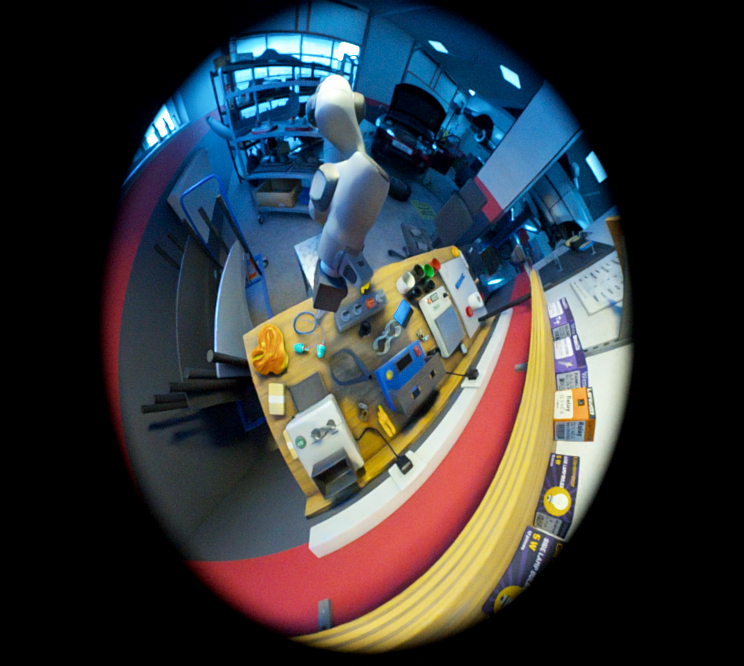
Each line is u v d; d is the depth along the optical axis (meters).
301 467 0.342
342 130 0.204
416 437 0.399
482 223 1.362
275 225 1.517
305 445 0.280
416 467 0.252
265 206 1.326
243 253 0.801
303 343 0.459
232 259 0.582
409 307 0.615
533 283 0.185
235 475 0.498
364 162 0.146
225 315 0.439
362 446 0.419
